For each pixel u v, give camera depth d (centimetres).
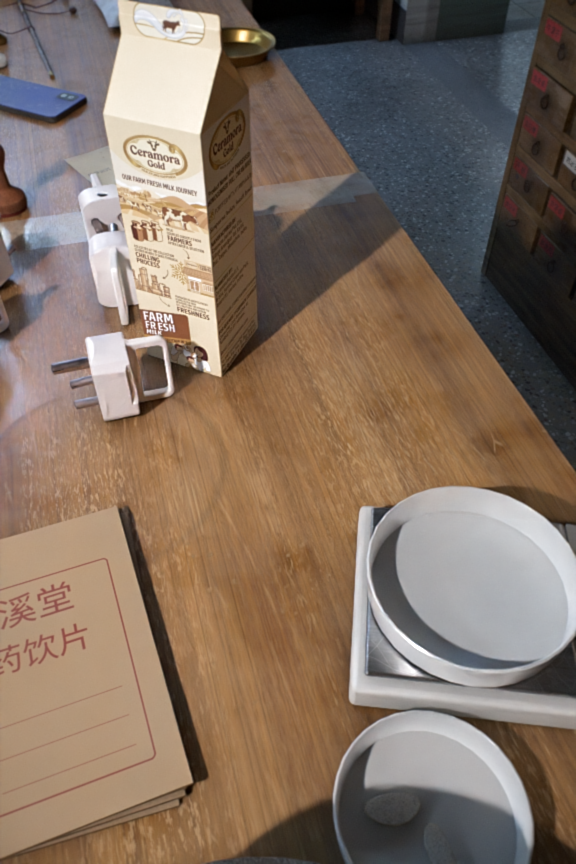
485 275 218.1
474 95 303.1
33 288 69.8
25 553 48.5
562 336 186.2
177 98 46.4
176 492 53.2
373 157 267.6
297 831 38.2
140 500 52.7
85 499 52.8
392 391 60.4
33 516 51.8
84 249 74.2
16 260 72.9
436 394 60.1
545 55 169.4
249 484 53.7
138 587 46.8
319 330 65.6
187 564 49.1
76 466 54.9
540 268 189.0
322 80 313.2
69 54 108.1
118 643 44.2
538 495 53.1
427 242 230.4
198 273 54.3
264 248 74.4
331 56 330.8
